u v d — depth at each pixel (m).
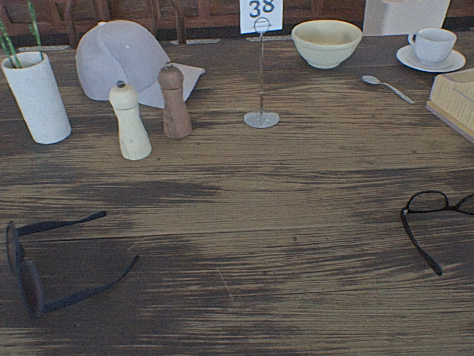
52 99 0.740
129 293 0.526
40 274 0.552
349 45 0.926
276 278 0.537
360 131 0.788
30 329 0.492
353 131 0.788
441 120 0.809
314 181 0.681
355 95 0.891
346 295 0.515
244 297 0.517
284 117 0.832
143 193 0.670
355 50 1.067
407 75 0.954
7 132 0.818
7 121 0.849
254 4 0.684
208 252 0.573
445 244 0.573
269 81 0.950
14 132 0.817
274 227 0.606
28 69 0.687
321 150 0.745
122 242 0.591
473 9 3.026
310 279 0.535
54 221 0.600
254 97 0.896
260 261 0.559
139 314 0.503
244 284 0.532
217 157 0.738
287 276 0.539
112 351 0.468
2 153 0.765
